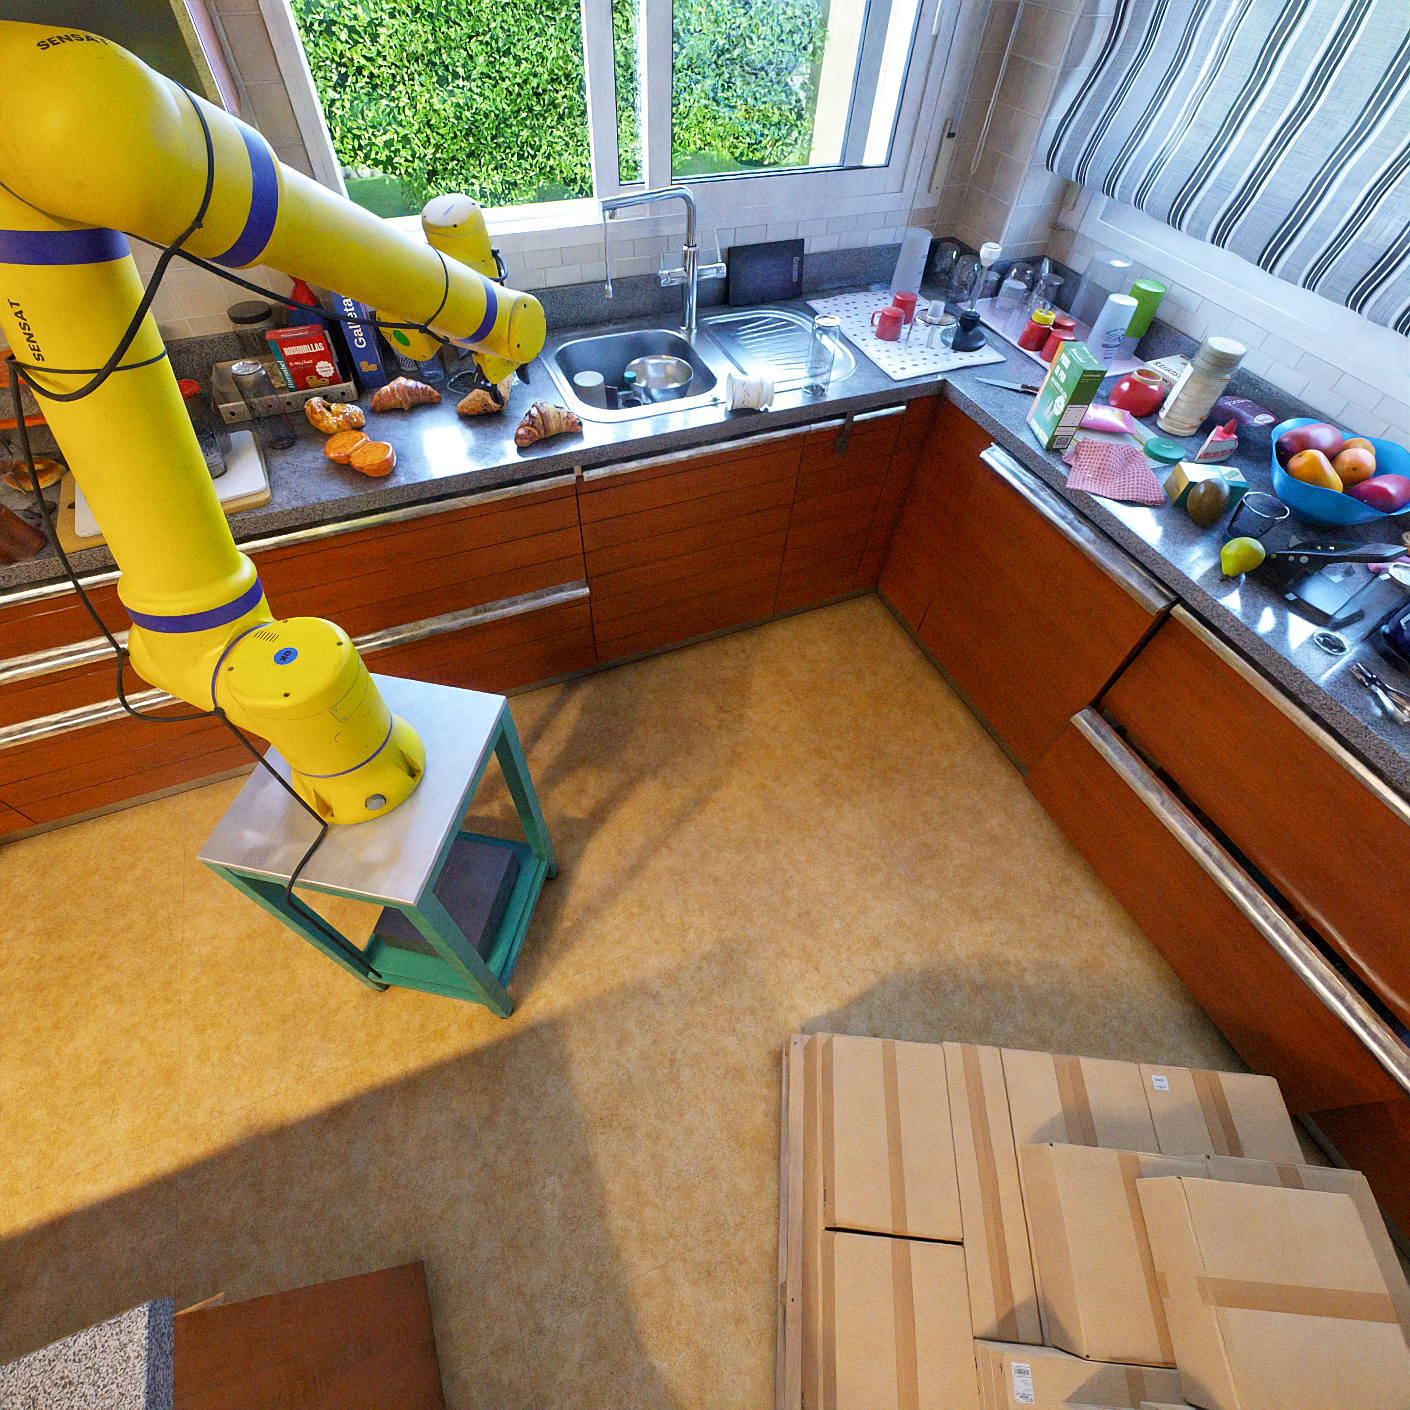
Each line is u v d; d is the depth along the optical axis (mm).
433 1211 1353
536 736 2063
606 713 2125
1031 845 1899
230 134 583
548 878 1776
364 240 744
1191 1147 1142
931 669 2285
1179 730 1453
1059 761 1751
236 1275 1279
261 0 1214
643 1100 1488
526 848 1681
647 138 1626
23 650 1364
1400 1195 1283
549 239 1696
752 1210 1374
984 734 2128
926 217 2045
